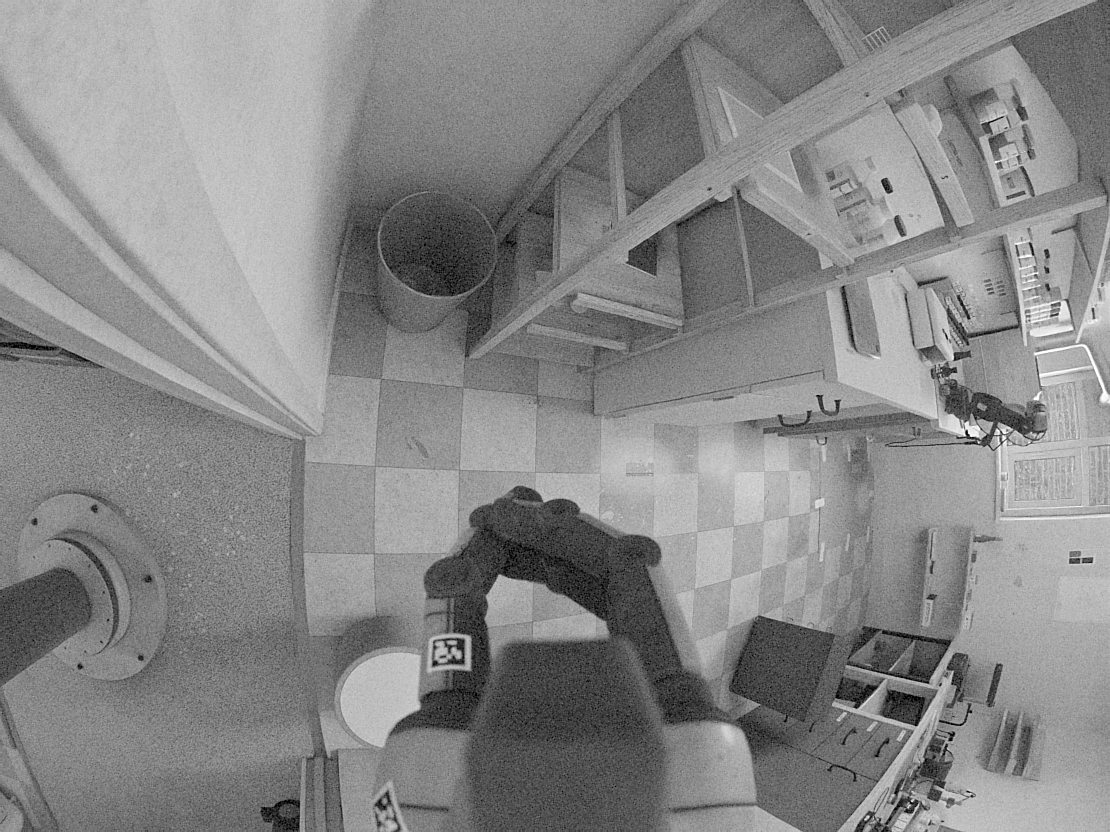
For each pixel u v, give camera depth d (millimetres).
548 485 1345
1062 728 879
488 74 627
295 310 493
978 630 1704
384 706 783
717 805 57
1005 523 1704
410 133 775
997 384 1491
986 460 1892
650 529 1527
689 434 1675
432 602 125
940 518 2154
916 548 2285
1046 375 1557
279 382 393
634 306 910
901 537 2411
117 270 91
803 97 294
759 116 518
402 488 1124
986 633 1644
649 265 943
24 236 52
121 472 724
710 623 1644
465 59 586
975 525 1904
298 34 183
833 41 274
